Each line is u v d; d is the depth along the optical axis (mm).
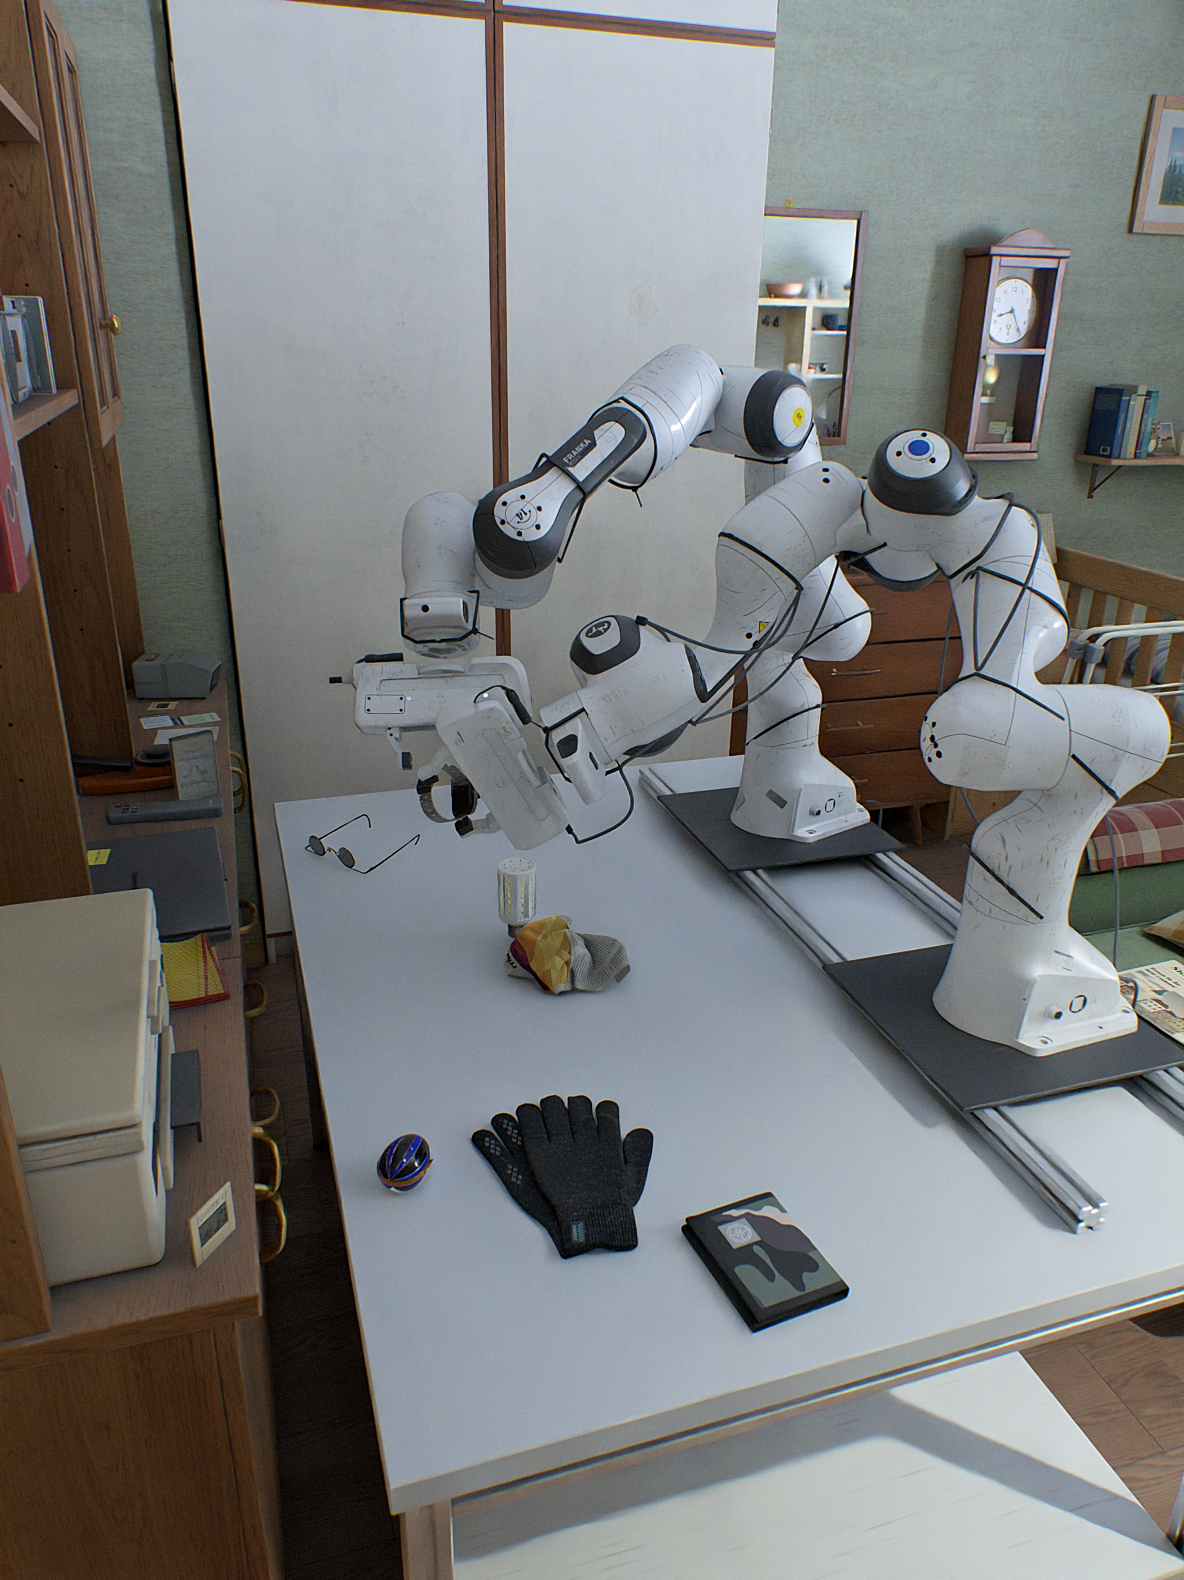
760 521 1304
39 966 1070
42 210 1627
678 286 2490
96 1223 901
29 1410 900
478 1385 879
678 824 1883
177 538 2387
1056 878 1195
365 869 1708
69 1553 966
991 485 3597
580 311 2446
